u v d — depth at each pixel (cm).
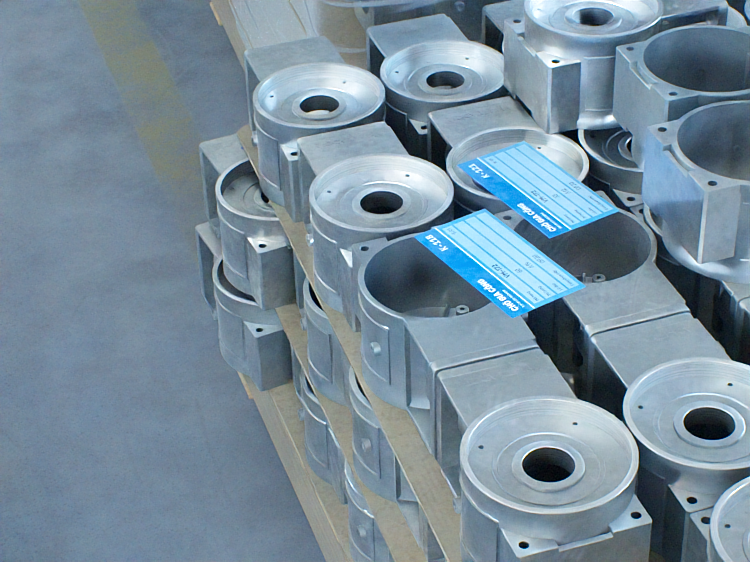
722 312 198.6
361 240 203.4
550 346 198.0
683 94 199.7
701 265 192.8
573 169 215.4
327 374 217.1
